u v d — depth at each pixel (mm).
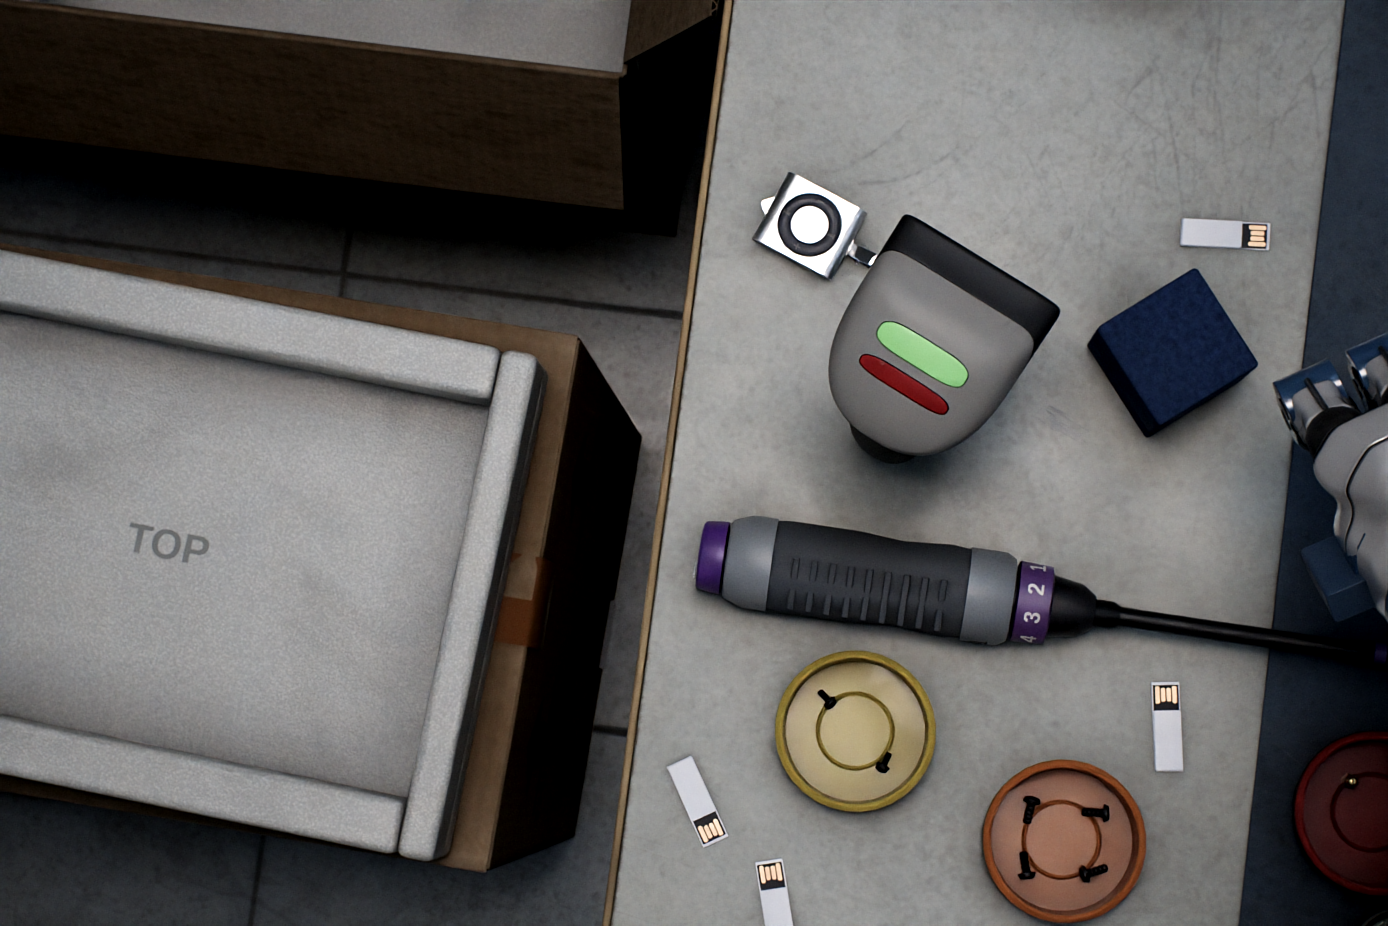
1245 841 1294
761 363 1324
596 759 2091
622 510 2029
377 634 1555
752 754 1309
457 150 1694
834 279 1326
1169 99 1325
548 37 2109
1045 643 1306
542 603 1601
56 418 1575
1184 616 1284
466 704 1511
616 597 2101
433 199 2089
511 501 1529
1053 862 1293
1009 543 1311
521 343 1590
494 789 1570
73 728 1560
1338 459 1109
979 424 1172
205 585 1563
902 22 1335
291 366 1560
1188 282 1263
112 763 1513
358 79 1640
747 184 1332
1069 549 1309
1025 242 1323
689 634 1315
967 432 1171
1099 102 1327
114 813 2106
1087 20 1330
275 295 1600
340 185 2080
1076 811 1295
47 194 2150
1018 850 1295
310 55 1624
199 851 2101
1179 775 1298
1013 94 1329
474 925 2085
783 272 1328
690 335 1328
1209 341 1261
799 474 1319
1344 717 1294
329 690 1554
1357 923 1286
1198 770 1298
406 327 1594
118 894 2101
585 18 2109
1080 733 1302
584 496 1756
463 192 2040
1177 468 1310
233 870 2098
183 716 1557
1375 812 1286
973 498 1314
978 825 1301
